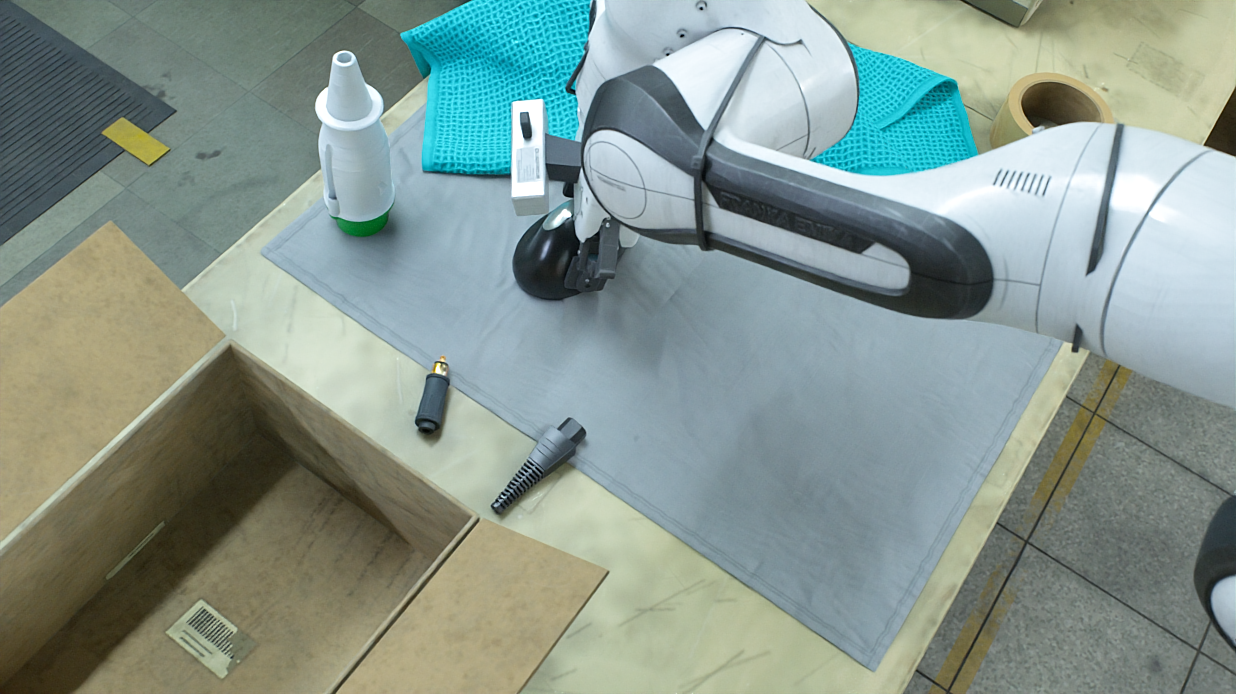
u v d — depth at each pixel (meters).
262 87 2.296
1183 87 1.218
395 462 0.761
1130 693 1.832
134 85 2.262
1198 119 1.195
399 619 0.704
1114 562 1.948
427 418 0.902
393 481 0.789
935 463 0.950
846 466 0.940
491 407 0.935
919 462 0.949
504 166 1.048
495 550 0.721
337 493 0.880
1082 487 2.017
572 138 1.053
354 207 0.967
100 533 0.784
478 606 0.692
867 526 0.914
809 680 0.846
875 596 0.885
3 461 0.714
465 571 0.716
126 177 2.149
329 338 0.954
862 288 0.609
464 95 1.098
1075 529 1.973
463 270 1.001
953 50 1.211
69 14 2.344
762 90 0.679
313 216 1.014
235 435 0.870
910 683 1.803
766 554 0.893
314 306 0.968
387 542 0.863
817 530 0.908
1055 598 1.903
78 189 2.124
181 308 0.784
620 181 0.671
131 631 0.810
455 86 1.101
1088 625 1.884
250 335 0.947
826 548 0.901
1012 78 1.198
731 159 0.630
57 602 0.785
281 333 0.951
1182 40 1.257
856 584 0.888
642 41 0.739
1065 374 1.011
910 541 0.912
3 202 2.087
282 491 0.876
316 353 0.945
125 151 2.180
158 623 0.815
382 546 0.861
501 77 1.085
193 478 0.852
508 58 1.070
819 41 0.705
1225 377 0.528
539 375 0.955
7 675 0.782
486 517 0.886
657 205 0.667
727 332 0.996
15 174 2.123
